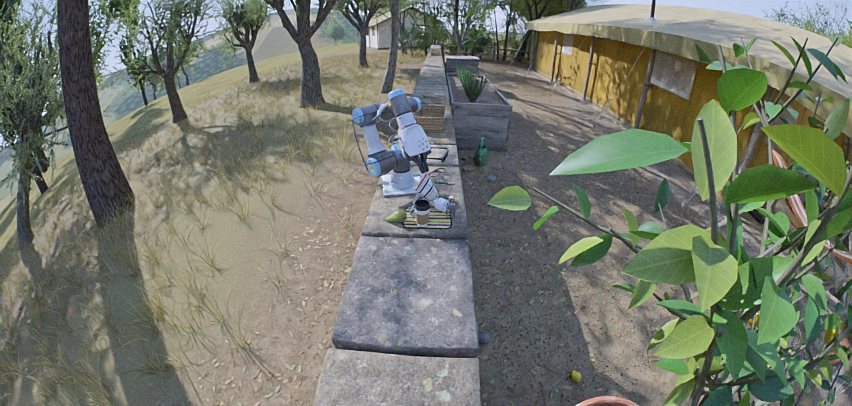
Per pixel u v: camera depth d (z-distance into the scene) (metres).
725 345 0.117
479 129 3.331
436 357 0.721
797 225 2.018
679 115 3.329
